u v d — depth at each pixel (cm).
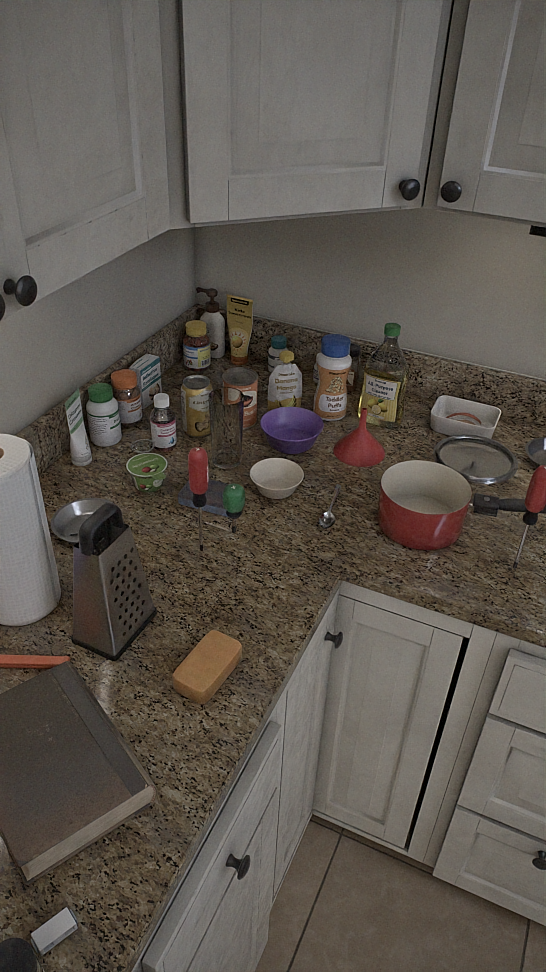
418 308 161.5
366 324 168.9
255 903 128.3
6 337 126.2
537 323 152.5
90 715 94.1
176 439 150.8
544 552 129.1
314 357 177.2
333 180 109.2
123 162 89.9
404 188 111.2
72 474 143.0
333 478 144.7
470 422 159.3
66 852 83.7
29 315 130.0
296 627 113.3
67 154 80.1
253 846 111.2
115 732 92.3
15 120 72.7
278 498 137.3
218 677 102.0
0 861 83.7
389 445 154.7
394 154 110.2
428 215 149.8
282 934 162.3
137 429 156.5
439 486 137.4
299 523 133.3
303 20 95.2
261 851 118.1
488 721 127.9
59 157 79.1
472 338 160.1
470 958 159.7
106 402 145.9
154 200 97.7
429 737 140.5
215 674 102.0
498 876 152.6
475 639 121.4
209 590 119.1
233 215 106.9
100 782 86.8
